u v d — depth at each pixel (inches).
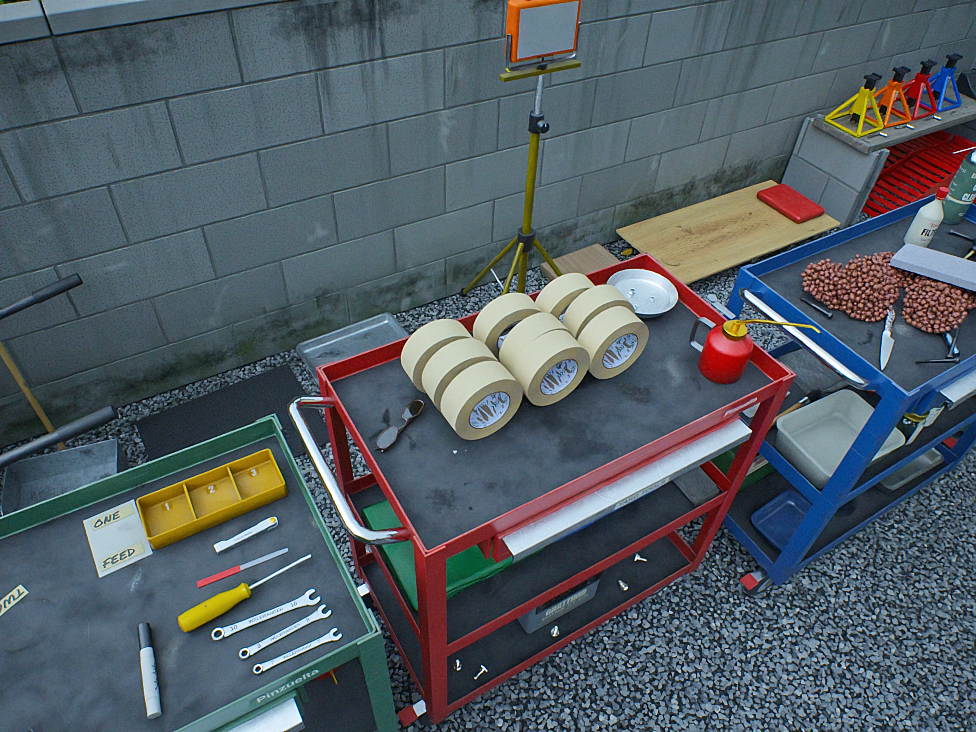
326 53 73.91
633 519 58.77
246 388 92.07
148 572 38.64
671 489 61.11
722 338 49.38
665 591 73.97
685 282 106.80
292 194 82.52
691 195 122.69
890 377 52.17
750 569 76.31
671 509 59.62
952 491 84.79
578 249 116.16
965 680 68.20
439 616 44.41
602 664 68.41
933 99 123.24
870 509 74.99
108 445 80.78
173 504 41.70
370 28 74.62
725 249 113.50
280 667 35.27
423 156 88.66
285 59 72.10
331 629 36.81
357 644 34.87
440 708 56.16
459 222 98.89
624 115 102.10
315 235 87.85
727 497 59.61
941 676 68.46
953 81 125.02
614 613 64.86
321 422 88.46
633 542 57.19
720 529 79.98
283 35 70.45
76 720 32.97
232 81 70.75
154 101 68.23
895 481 77.65
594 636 70.42
